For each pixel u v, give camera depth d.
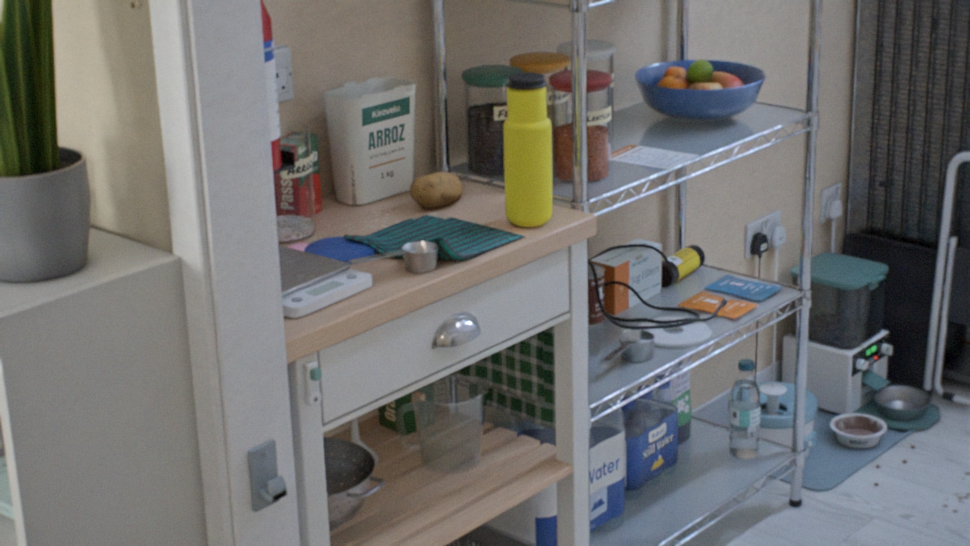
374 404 2.397
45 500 2.007
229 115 2.041
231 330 2.117
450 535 2.590
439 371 2.496
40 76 1.984
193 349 2.125
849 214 4.226
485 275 2.504
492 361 2.968
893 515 3.581
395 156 2.782
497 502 2.685
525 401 2.983
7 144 1.972
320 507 2.348
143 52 2.047
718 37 3.652
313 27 2.741
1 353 1.916
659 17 3.470
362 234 2.624
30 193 1.961
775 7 3.804
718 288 3.470
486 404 3.049
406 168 2.808
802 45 3.928
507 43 3.120
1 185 1.955
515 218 2.621
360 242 2.549
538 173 2.592
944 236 4.004
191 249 2.069
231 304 2.108
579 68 2.728
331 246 2.534
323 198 2.808
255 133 2.079
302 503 2.331
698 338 3.213
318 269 2.404
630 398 3.045
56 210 1.982
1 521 2.121
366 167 2.742
